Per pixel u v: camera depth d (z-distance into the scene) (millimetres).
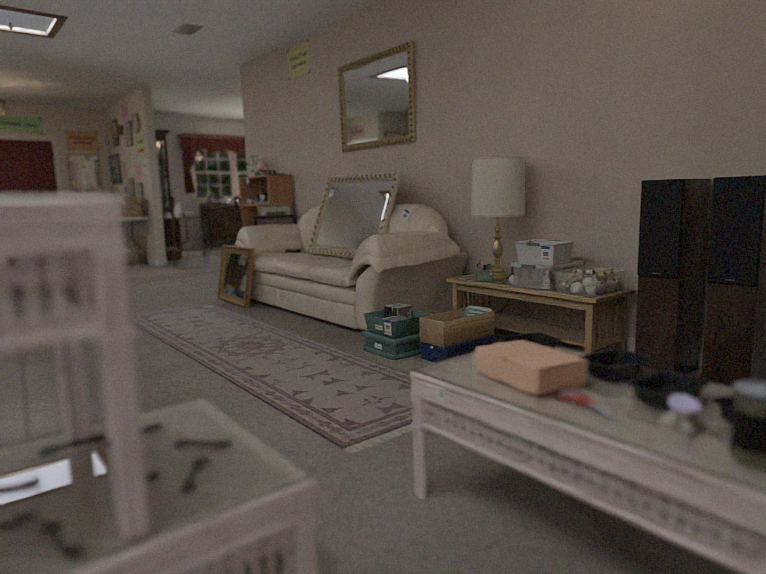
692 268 2779
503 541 1527
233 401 2638
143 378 3020
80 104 9280
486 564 1435
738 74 2693
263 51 6209
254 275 4981
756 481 1041
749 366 2507
